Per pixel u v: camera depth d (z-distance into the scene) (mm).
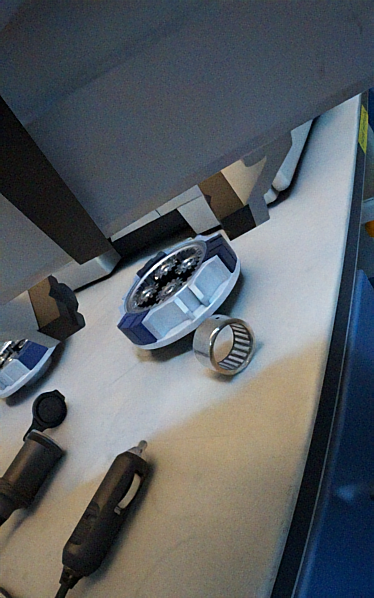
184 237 477
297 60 74
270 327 262
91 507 211
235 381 246
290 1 62
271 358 240
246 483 188
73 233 84
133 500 218
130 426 279
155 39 61
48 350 426
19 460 281
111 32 59
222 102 76
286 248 318
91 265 535
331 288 251
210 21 61
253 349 249
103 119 69
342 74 80
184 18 61
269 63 72
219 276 291
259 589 145
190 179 91
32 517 270
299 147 403
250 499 180
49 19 53
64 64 60
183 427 245
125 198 87
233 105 78
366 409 238
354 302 270
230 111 79
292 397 209
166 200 95
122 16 57
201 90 72
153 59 63
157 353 327
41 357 418
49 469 289
